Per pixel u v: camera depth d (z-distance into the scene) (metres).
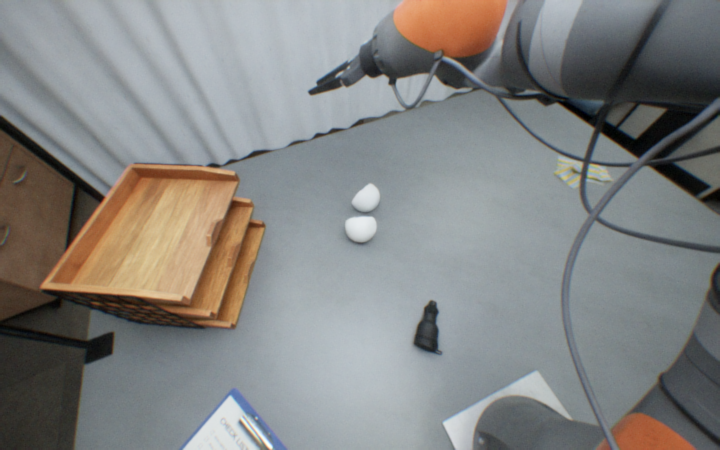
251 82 0.881
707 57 0.211
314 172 1.038
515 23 0.277
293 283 0.796
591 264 0.797
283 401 0.638
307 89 0.990
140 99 0.801
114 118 0.819
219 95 0.886
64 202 1.765
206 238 0.599
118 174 0.964
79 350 1.393
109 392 0.660
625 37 0.216
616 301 0.737
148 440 0.606
